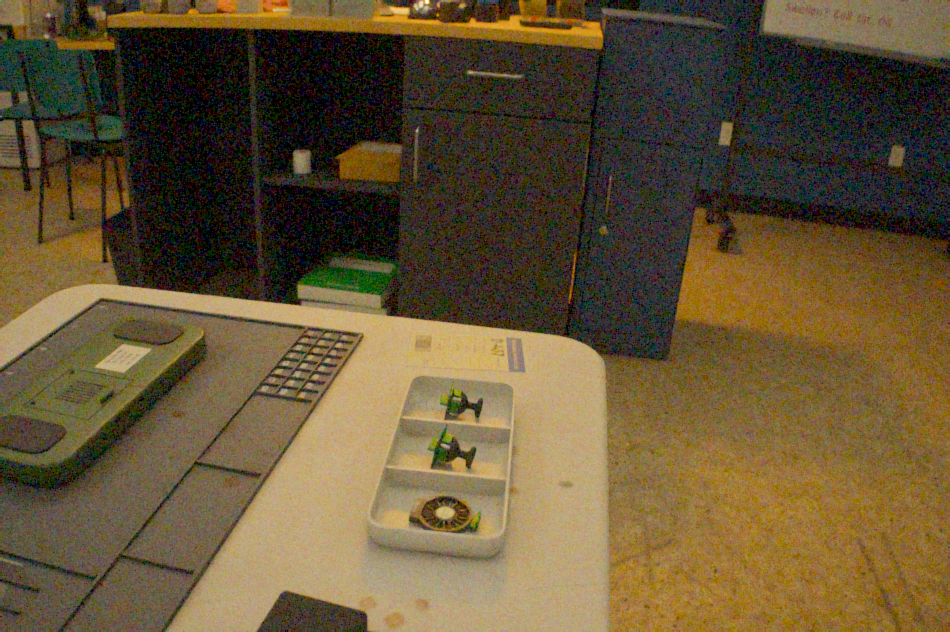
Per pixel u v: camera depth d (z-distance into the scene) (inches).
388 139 98.52
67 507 19.48
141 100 83.25
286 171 84.33
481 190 77.69
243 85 98.06
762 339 99.73
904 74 136.22
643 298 89.38
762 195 151.51
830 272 125.20
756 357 94.86
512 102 73.31
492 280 81.84
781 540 63.58
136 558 17.94
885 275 126.03
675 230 85.22
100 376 24.05
